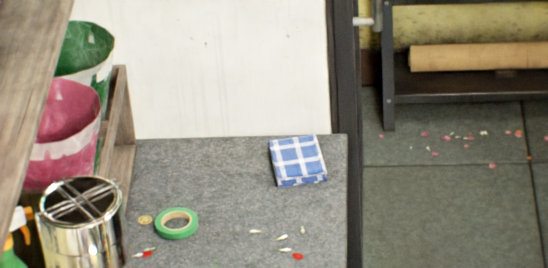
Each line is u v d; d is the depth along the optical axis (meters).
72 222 2.501
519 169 4.349
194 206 3.001
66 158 2.712
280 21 3.232
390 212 4.231
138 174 3.095
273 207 2.983
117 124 2.922
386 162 4.414
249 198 3.010
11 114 2.130
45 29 2.305
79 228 2.490
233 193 3.026
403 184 4.327
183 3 3.218
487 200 4.246
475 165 4.377
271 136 3.171
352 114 3.357
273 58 3.285
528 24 4.582
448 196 4.271
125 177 3.066
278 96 3.339
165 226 2.957
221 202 3.006
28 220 2.770
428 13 4.576
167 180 3.073
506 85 4.472
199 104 3.361
